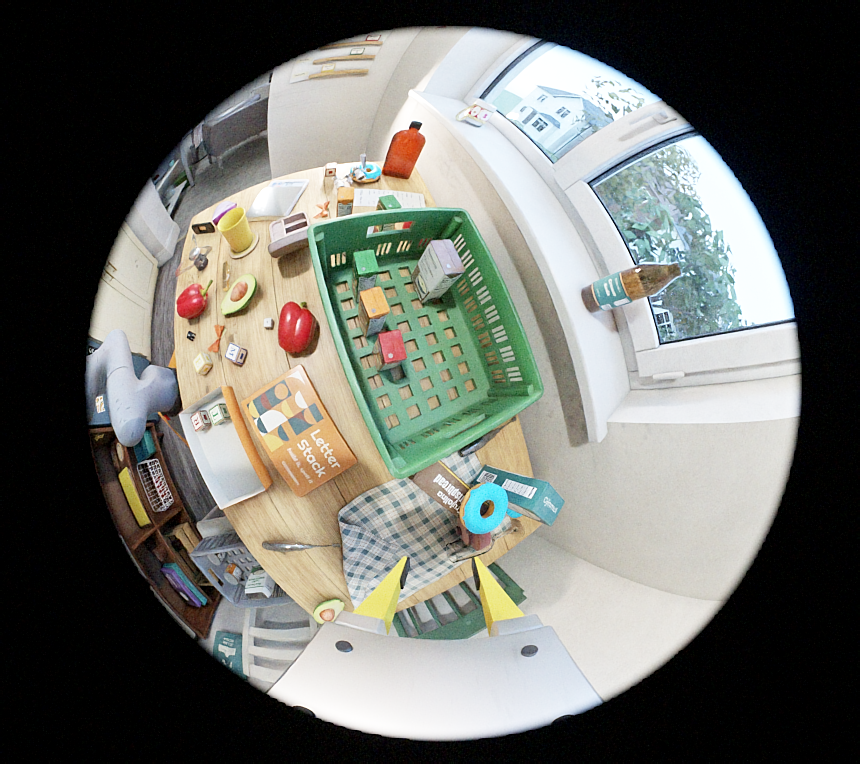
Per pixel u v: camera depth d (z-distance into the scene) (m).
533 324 0.460
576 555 0.514
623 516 0.343
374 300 0.313
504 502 0.344
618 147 0.155
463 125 0.303
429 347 0.471
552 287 0.340
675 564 0.172
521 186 0.333
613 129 0.129
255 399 0.315
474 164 0.369
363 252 0.309
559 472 0.524
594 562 0.437
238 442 0.305
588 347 0.347
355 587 0.346
